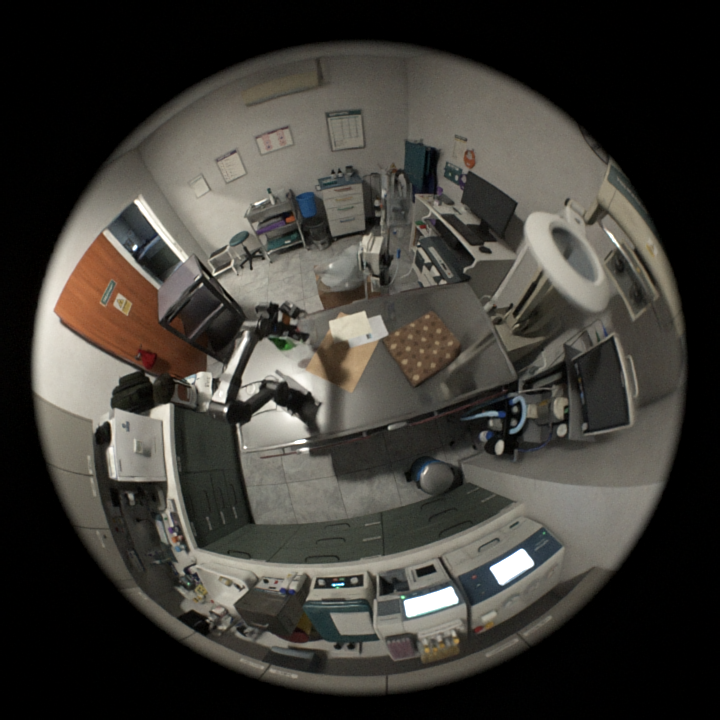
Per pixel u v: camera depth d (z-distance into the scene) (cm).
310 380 87.4
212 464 124.5
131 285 91.4
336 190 180.1
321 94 65.6
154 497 68.1
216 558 61.8
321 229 248.5
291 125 102.5
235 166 129.4
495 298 91.5
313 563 70.0
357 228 245.7
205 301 155.8
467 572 41.9
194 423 120.1
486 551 49.2
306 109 84.5
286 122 96.1
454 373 83.3
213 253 230.2
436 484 116.6
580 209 14.5
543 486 53.2
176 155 63.9
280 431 80.4
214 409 40.6
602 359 32.3
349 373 86.9
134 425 66.8
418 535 81.9
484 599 26.1
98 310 54.1
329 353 90.9
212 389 160.1
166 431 91.0
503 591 25.4
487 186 77.5
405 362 84.4
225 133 76.9
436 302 96.6
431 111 74.6
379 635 21.9
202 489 102.1
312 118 99.7
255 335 52.1
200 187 130.8
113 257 59.5
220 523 101.5
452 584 36.3
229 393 43.1
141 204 74.9
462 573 42.5
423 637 17.7
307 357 91.3
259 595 41.6
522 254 64.9
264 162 141.6
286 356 92.4
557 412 55.2
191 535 68.2
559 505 40.6
